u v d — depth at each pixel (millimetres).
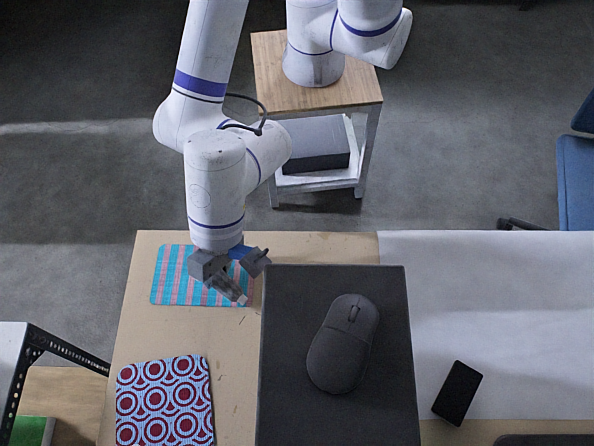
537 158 1971
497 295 896
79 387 1362
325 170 1776
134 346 861
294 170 1749
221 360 847
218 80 823
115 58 2295
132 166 1981
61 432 1303
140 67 2261
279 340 504
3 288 1725
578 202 1337
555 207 1856
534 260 927
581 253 931
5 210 1887
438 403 777
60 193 1922
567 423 786
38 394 1353
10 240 1821
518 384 817
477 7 2440
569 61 2244
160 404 808
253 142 806
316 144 1710
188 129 840
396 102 2129
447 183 1917
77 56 2308
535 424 786
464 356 842
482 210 1854
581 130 1442
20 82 2230
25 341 938
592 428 781
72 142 2048
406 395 475
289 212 1862
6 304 1695
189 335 869
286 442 456
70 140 2054
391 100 2135
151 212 1872
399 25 1132
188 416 799
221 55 801
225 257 854
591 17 2398
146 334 871
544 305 885
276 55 1462
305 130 1741
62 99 2171
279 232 969
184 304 897
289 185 1749
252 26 2388
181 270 931
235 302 898
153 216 1863
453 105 2116
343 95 1378
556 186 1903
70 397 1348
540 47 2292
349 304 493
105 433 790
